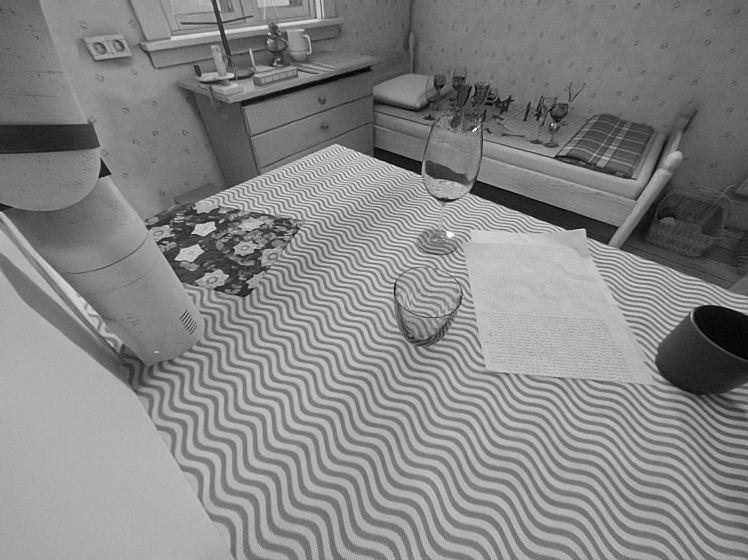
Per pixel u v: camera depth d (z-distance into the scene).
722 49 1.586
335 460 0.342
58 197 0.257
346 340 0.453
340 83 1.672
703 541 0.291
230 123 1.454
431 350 0.440
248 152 1.493
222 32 1.375
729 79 1.623
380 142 2.204
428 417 0.374
